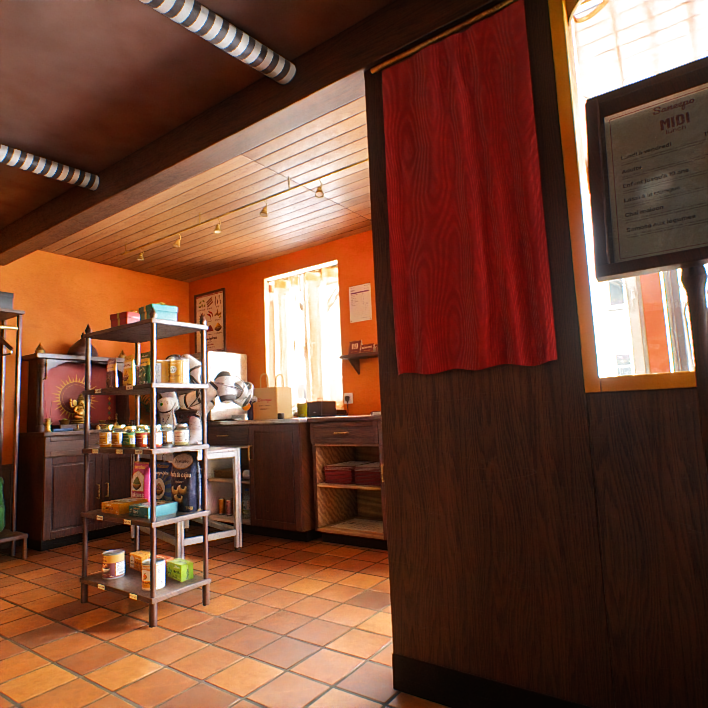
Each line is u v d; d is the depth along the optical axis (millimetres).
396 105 1756
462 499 1543
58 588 2784
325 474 3605
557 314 1418
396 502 1674
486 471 1506
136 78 2137
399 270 1695
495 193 1518
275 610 2335
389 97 1771
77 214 3038
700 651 1183
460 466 1554
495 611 1463
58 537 3677
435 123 1649
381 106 1815
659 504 1249
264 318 4669
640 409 1286
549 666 1370
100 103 2294
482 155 1565
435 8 1689
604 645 1298
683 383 1230
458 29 1627
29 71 2067
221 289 5016
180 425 2527
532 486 1427
